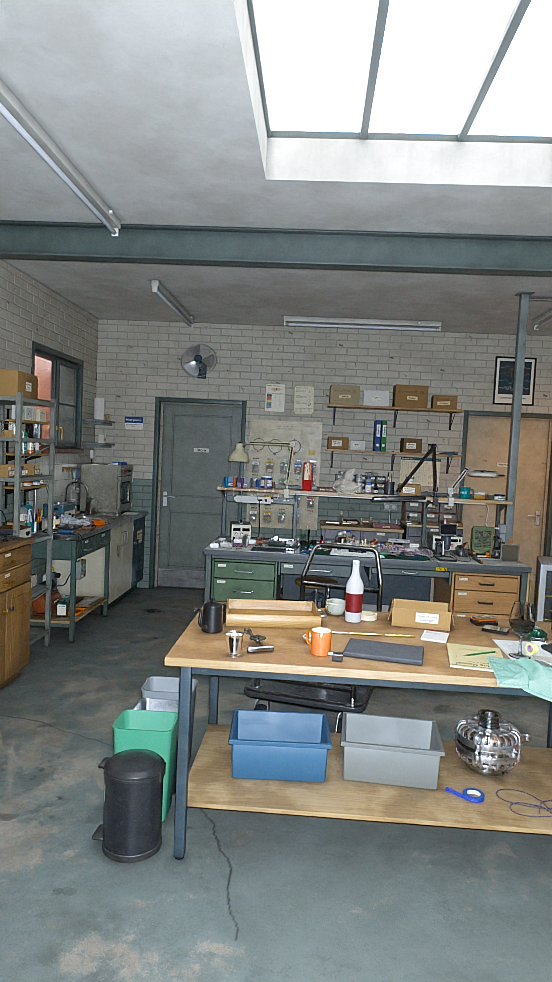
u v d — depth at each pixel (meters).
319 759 2.673
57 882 2.305
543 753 3.051
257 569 4.619
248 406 6.941
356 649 2.503
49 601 4.919
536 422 6.866
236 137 2.763
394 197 3.322
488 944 2.107
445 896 2.329
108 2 1.955
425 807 2.530
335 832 2.690
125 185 3.332
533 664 2.369
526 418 6.848
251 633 2.667
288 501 5.330
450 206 3.405
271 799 2.534
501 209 3.412
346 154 3.148
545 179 3.103
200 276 5.035
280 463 6.908
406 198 3.327
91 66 2.292
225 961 1.986
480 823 2.436
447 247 3.868
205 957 1.998
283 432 6.907
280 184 3.227
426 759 2.659
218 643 2.562
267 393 6.915
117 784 2.421
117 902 2.219
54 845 2.515
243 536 4.735
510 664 2.432
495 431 6.895
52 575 5.282
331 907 2.244
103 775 3.062
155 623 5.718
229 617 2.814
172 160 3.015
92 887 2.288
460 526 6.339
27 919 2.120
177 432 7.096
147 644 5.105
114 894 2.257
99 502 6.603
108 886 2.297
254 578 4.624
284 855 2.521
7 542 4.052
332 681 2.391
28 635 4.297
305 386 6.889
